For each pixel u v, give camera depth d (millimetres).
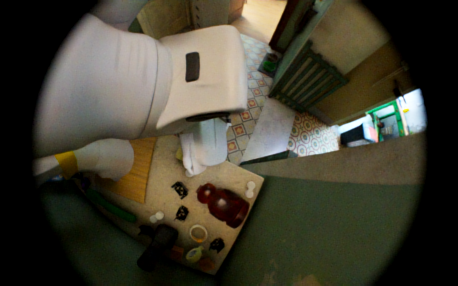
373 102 666
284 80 991
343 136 1371
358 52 387
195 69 58
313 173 210
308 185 207
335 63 579
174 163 370
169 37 56
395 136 1110
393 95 437
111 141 260
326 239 111
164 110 68
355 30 283
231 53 55
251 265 220
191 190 363
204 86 61
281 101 1342
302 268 113
